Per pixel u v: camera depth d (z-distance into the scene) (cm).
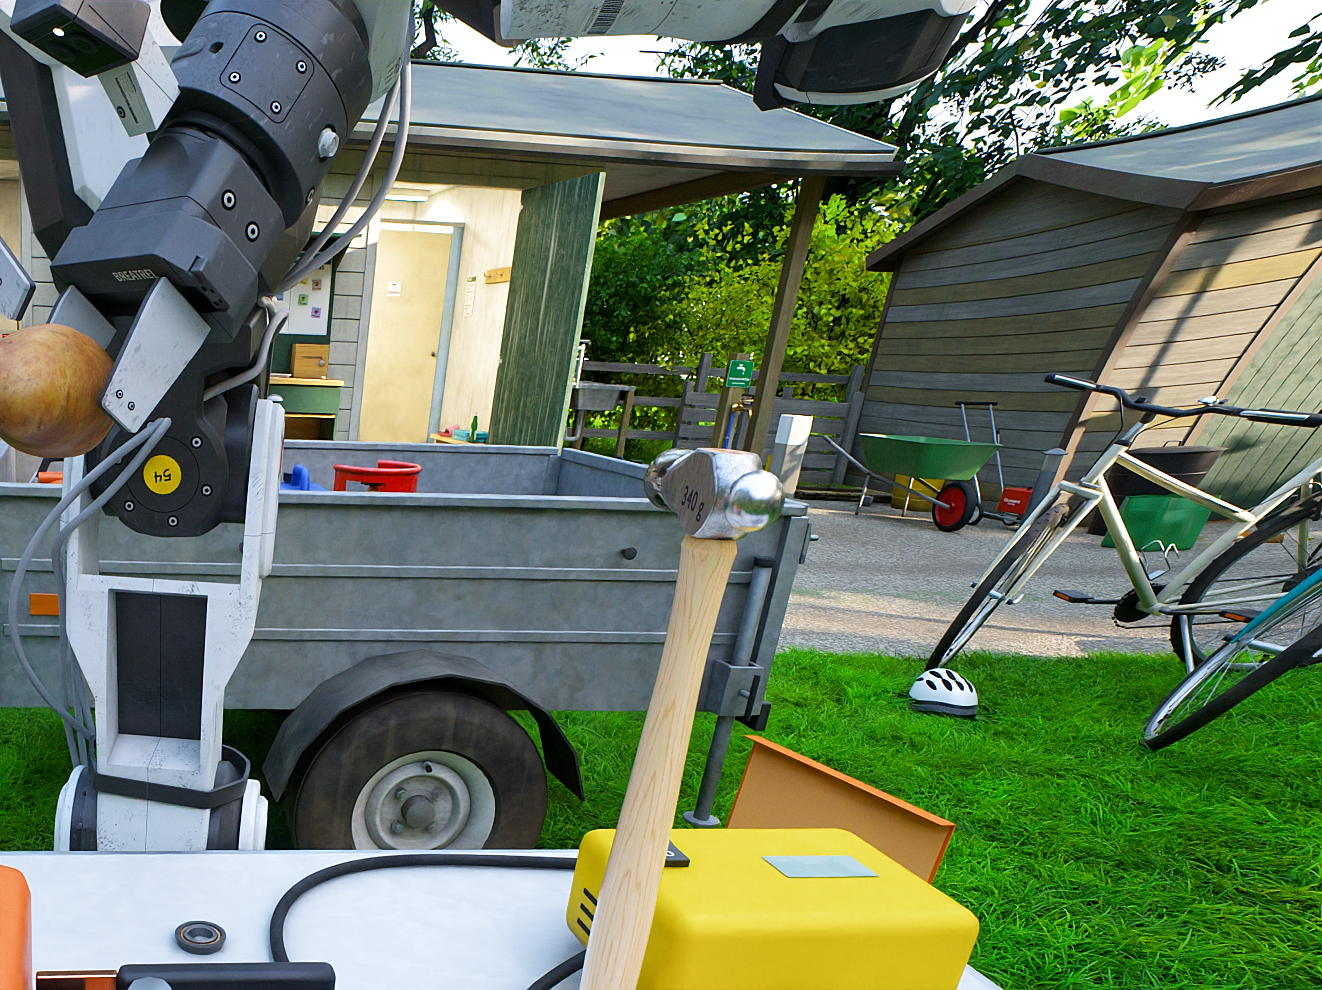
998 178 856.2
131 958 68.0
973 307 891.6
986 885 234.2
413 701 193.2
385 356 931.2
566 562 199.1
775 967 59.2
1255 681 294.0
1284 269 776.1
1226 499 838.3
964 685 352.7
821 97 52.7
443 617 201.3
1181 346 788.0
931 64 52.1
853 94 52.2
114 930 71.1
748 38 49.4
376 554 195.4
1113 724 350.2
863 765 303.0
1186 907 227.4
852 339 1252.8
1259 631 319.0
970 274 895.8
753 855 65.7
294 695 204.9
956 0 49.9
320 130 47.8
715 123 697.2
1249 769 306.4
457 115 651.7
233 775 99.1
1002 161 1454.7
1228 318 784.2
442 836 207.8
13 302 53.6
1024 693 378.5
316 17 46.2
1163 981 200.2
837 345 1137.8
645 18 49.1
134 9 43.5
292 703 205.6
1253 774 302.6
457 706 193.5
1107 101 4761.7
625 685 209.9
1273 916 227.3
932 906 60.2
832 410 1008.4
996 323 870.2
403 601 199.4
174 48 65.7
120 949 68.9
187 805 93.6
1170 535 712.2
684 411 1099.1
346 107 48.5
